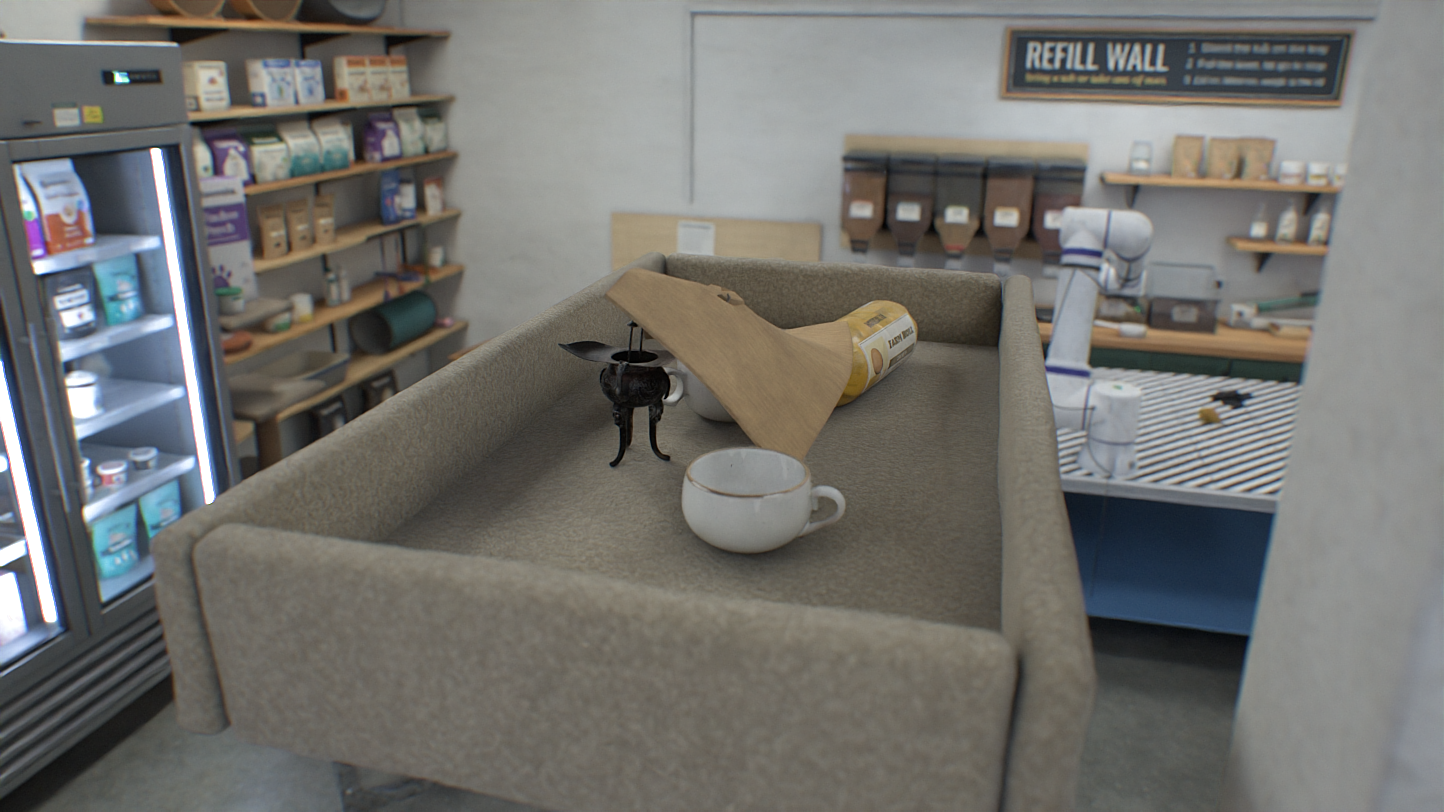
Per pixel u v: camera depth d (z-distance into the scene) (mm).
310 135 4647
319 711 578
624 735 525
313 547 557
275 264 4416
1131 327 4712
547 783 547
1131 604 3586
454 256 6061
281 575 552
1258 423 3849
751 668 494
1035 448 712
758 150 5410
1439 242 336
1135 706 3390
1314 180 4615
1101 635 3806
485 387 897
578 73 5536
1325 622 404
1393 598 345
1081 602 520
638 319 778
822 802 505
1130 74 4825
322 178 4677
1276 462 3477
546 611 513
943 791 485
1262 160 4649
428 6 5641
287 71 4424
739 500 707
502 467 892
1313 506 430
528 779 549
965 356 1239
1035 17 4876
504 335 973
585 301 1124
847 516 807
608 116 5565
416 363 6190
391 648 549
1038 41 4886
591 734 529
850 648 478
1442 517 319
